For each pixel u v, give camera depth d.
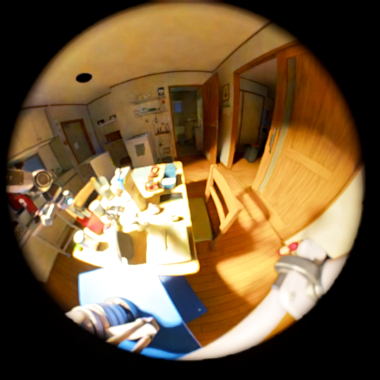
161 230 0.325
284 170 0.698
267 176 0.969
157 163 2.567
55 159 0.917
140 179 0.768
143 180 0.751
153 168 0.910
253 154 2.134
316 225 0.315
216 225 1.049
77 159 1.527
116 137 2.164
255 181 1.202
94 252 0.269
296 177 0.561
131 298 0.200
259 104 1.917
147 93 1.540
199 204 0.808
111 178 1.503
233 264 0.653
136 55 0.654
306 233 0.393
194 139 3.173
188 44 0.594
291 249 0.448
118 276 0.275
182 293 0.486
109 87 1.304
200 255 0.784
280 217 0.754
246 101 1.895
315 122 0.273
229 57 0.785
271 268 0.498
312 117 0.282
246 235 0.871
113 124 2.135
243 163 2.272
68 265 0.436
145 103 1.776
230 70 0.943
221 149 2.185
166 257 0.242
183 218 0.446
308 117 0.315
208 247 0.844
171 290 0.508
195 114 3.665
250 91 1.693
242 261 0.654
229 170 2.029
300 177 0.517
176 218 0.418
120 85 1.361
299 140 0.467
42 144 0.558
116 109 1.698
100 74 0.736
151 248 0.266
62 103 0.760
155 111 1.789
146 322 0.076
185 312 0.343
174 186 0.628
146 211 0.492
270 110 2.687
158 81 1.498
